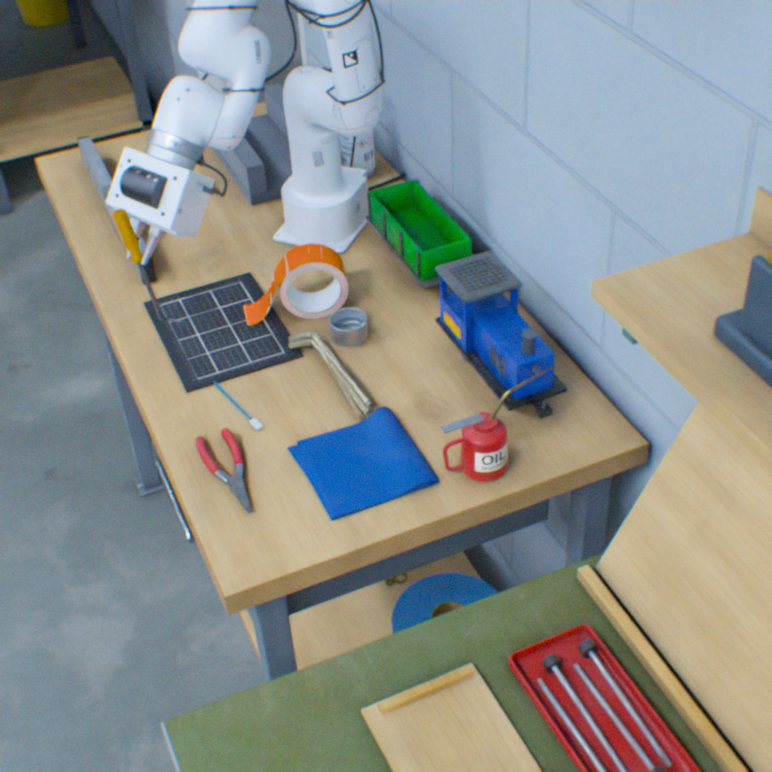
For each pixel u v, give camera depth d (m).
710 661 1.186
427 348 1.687
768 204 1.099
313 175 1.841
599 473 1.505
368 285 1.816
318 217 1.865
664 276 1.091
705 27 1.162
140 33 4.096
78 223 2.004
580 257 1.557
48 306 3.296
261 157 2.106
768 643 1.130
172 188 1.592
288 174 2.053
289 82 1.770
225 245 1.925
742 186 1.185
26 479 2.756
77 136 3.651
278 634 1.479
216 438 1.563
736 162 1.182
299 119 1.785
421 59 1.852
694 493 1.226
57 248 3.527
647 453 1.523
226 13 1.561
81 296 3.325
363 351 1.690
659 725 1.169
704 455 1.219
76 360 3.098
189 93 1.586
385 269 1.847
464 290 1.559
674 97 1.248
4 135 3.685
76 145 4.030
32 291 3.358
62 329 3.208
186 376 1.662
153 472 2.677
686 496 1.234
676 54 1.221
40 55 4.636
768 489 1.148
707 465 1.215
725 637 1.173
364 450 1.521
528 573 2.100
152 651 2.351
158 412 1.610
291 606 1.527
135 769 2.146
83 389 3.003
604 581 1.328
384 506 1.450
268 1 3.324
